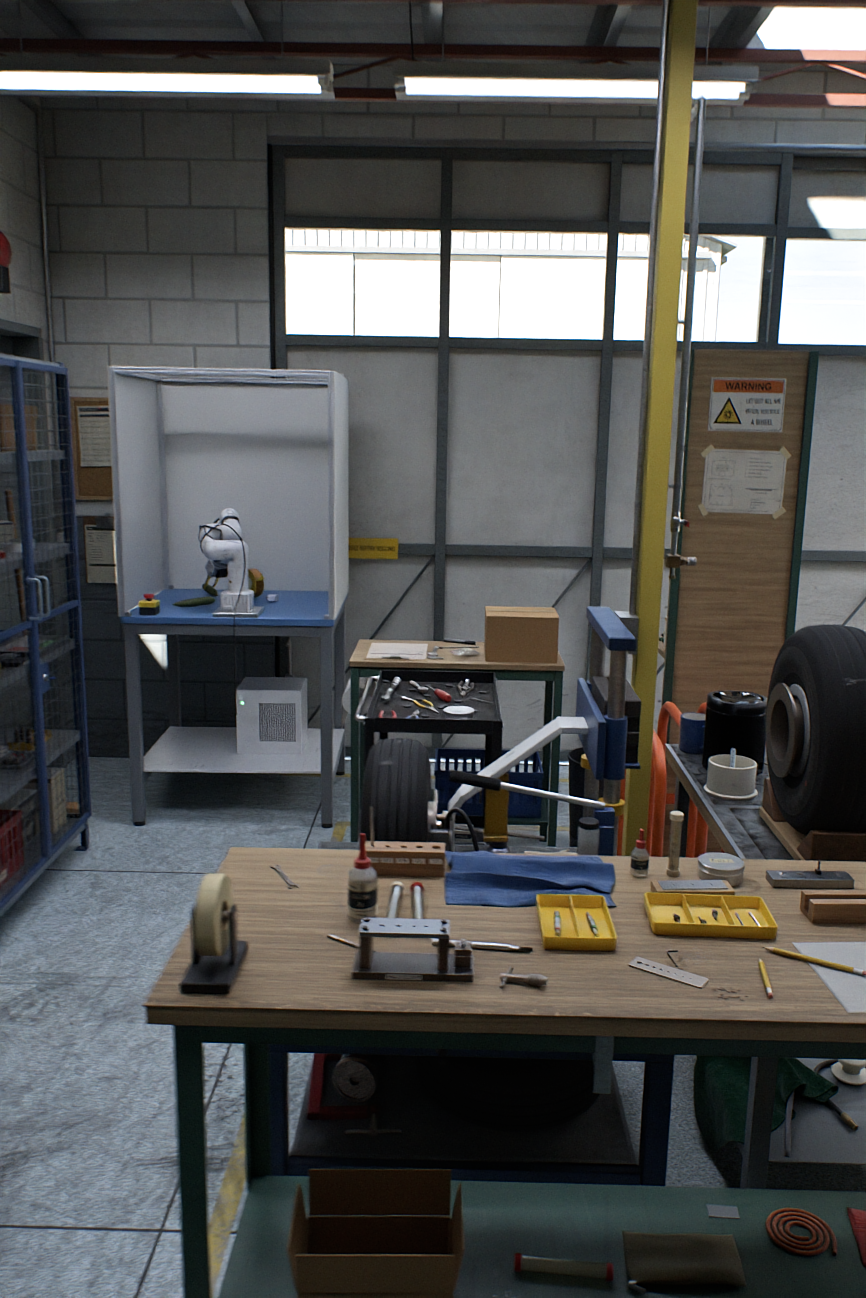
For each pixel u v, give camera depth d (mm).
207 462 4855
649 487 2811
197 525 4914
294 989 1460
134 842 4251
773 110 4666
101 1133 2503
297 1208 1727
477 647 4078
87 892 3790
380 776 2475
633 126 4689
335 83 4673
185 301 4873
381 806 2434
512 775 3955
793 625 3770
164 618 4234
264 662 5218
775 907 1741
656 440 2785
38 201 4707
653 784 3221
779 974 1524
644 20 4108
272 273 4841
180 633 4257
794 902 1761
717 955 1577
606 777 2402
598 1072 1457
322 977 1493
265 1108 2025
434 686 3710
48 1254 2136
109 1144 2466
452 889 1781
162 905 3698
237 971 1491
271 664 5219
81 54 4303
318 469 4870
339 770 5111
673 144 2637
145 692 5258
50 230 4818
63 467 3893
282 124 4711
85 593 5162
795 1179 2391
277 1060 2157
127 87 3702
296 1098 2647
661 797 3075
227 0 4013
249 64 3616
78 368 4942
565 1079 2297
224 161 4747
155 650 5214
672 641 3789
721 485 3690
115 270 4851
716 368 3610
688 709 3858
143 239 4821
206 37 4372
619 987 1481
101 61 3621
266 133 4721
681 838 2956
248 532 4924
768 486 3688
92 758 5310
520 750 2576
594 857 1928
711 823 2399
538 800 3978
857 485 5105
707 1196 2019
